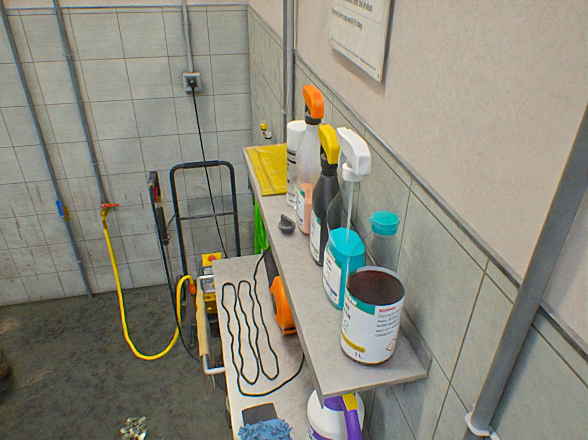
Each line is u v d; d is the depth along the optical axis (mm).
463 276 564
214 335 2523
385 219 591
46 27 1977
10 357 2356
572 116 383
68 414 2090
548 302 435
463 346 582
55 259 2595
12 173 2277
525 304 426
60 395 2173
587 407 391
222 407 2143
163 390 2214
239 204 2698
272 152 1337
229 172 2570
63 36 1992
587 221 380
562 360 415
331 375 682
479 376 553
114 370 2306
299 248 952
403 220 717
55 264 2612
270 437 1008
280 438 1008
